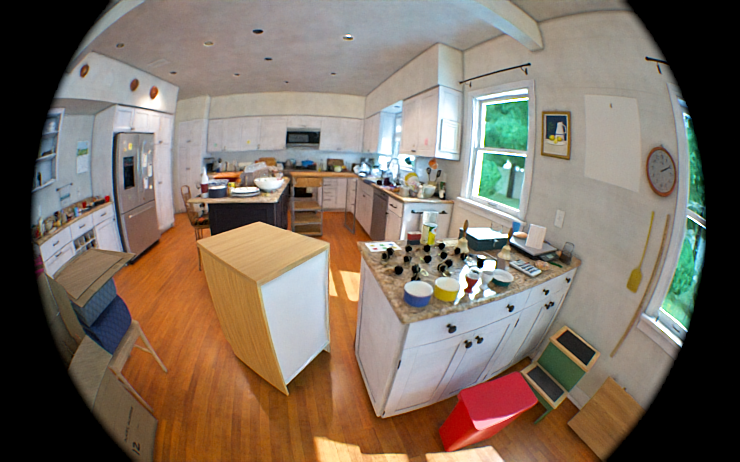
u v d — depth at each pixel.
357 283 2.391
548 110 1.141
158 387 0.616
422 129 2.484
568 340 0.824
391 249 0.973
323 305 1.274
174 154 3.659
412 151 2.699
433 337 0.694
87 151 0.917
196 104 3.508
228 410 0.747
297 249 1.082
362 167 4.882
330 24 1.671
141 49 0.875
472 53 1.818
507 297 0.762
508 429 0.678
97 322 0.335
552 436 0.461
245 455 0.496
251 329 0.909
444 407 0.963
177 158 3.714
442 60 1.947
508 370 1.167
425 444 0.715
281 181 2.168
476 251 1.086
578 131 0.924
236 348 1.131
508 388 0.667
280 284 0.911
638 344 0.325
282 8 1.260
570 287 1.027
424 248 1.037
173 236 2.848
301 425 0.804
